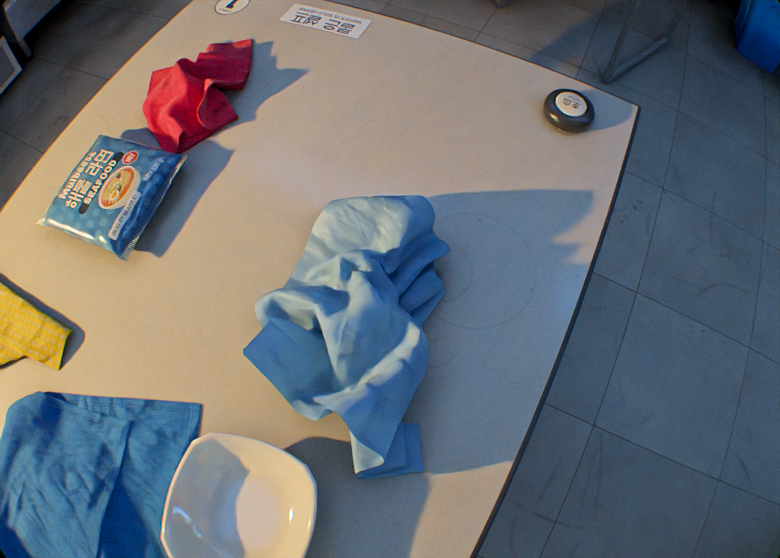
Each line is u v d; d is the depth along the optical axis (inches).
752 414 45.87
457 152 23.32
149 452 17.62
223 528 16.24
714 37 72.86
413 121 24.19
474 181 22.59
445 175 22.75
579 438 46.11
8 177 62.42
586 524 42.54
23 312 19.82
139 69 26.89
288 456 16.49
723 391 47.23
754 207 57.20
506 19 72.42
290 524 16.18
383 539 16.36
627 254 54.49
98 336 19.73
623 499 43.31
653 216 56.62
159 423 18.12
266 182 22.83
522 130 23.87
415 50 26.50
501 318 19.77
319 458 17.62
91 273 21.04
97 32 76.15
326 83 25.50
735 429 45.35
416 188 22.47
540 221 21.64
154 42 27.96
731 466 43.69
